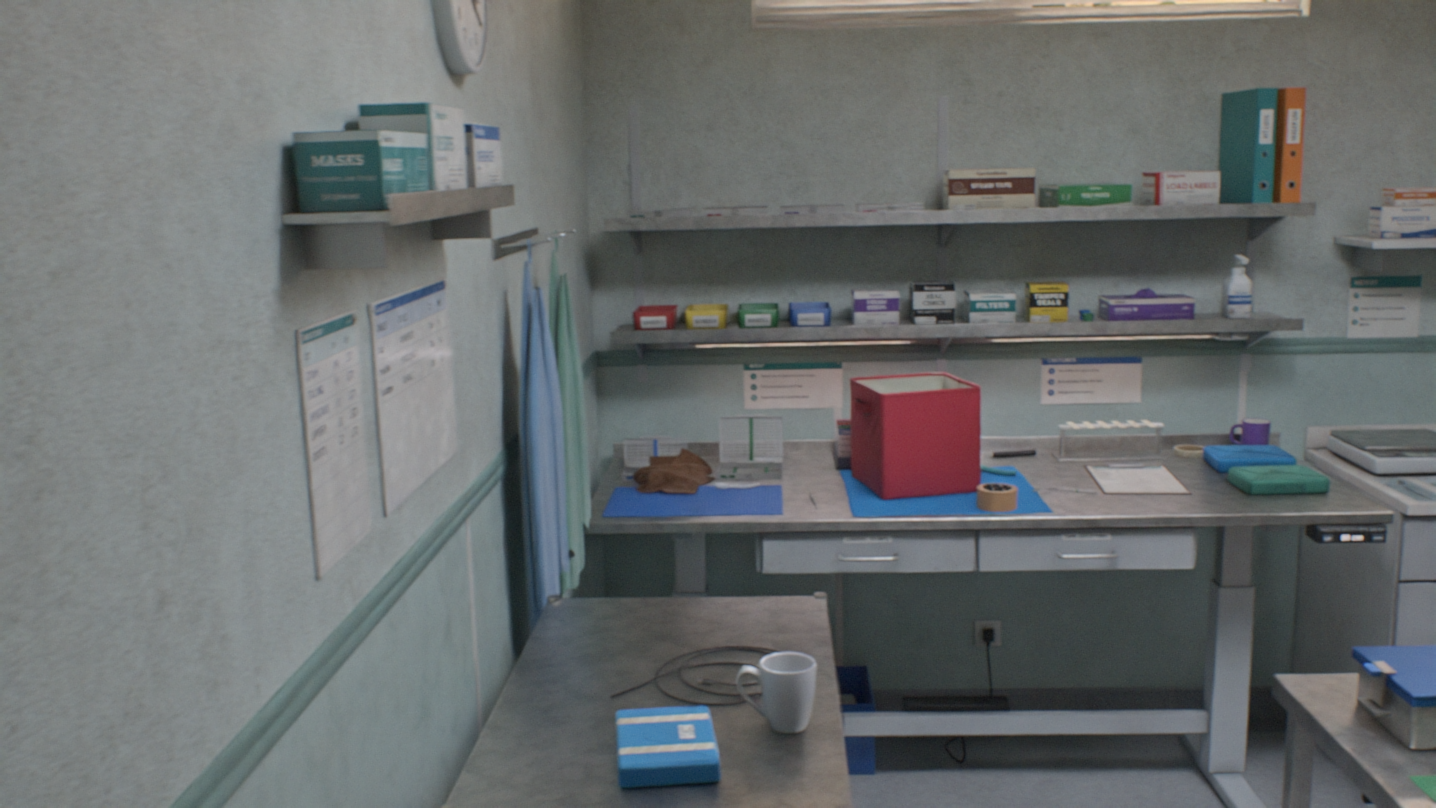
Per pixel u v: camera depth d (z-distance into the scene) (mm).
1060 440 3764
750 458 3757
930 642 4082
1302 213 3489
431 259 2084
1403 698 1932
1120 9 3731
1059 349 3886
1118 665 4067
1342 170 3755
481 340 2432
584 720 1985
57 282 988
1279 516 3143
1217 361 3876
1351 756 1922
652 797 1737
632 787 1762
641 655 2244
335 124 1632
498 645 2532
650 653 2252
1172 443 3853
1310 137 3742
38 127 964
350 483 1655
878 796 3654
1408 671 1993
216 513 1265
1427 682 1950
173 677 1168
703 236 3881
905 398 3318
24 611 936
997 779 3733
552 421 2731
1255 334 3773
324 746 1554
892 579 4050
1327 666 3761
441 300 2125
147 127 1136
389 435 1826
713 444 3921
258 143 1384
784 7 3759
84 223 1029
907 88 3773
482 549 2410
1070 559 3211
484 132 1968
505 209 2670
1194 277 3833
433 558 2065
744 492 3470
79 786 1005
